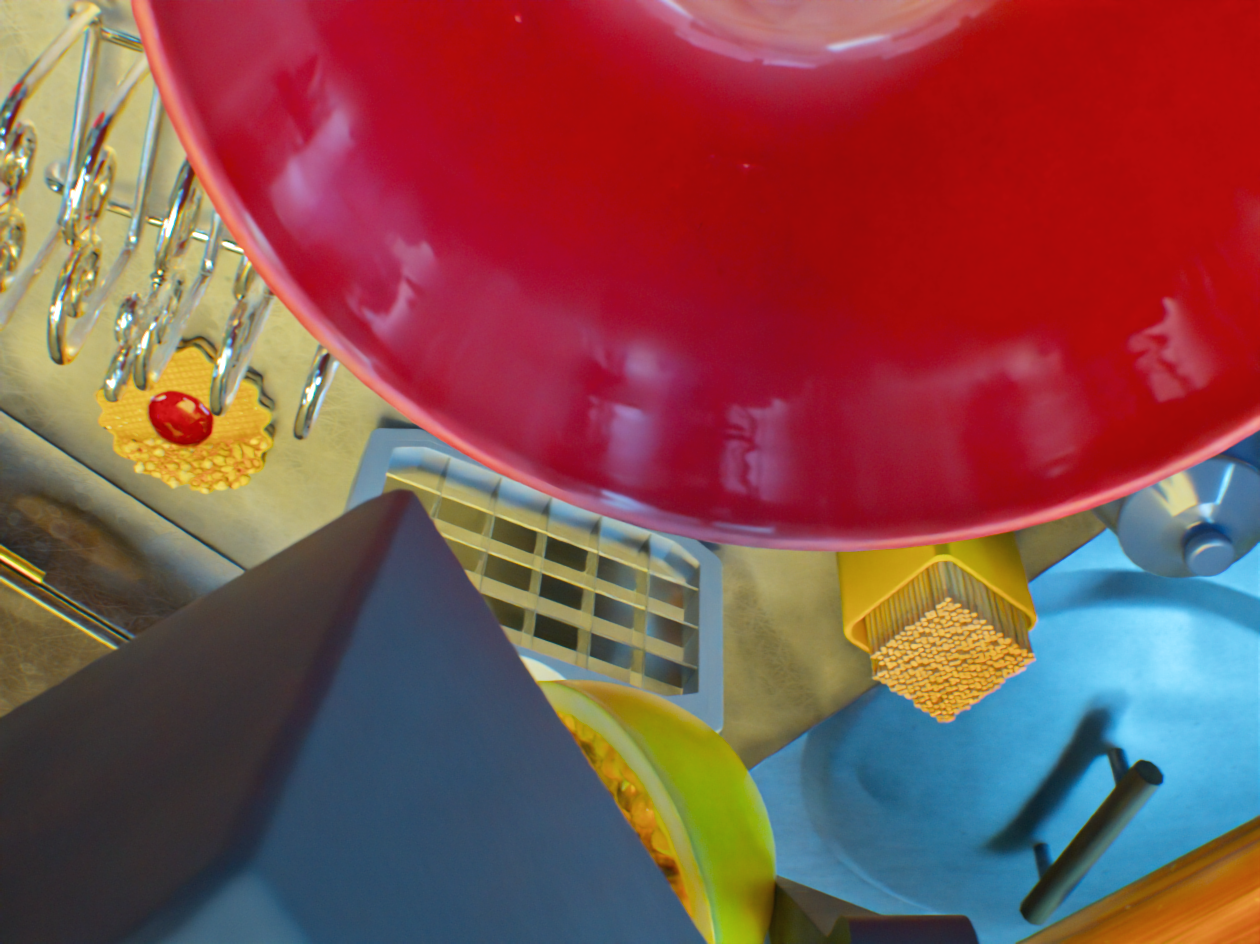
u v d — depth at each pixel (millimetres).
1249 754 874
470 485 517
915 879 971
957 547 483
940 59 407
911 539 341
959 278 383
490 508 509
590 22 399
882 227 398
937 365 371
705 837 251
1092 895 972
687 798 253
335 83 329
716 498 349
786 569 549
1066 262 370
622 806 266
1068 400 349
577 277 374
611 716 260
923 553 482
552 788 50
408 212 344
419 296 337
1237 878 381
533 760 50
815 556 545
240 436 508
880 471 355
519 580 491
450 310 343
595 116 397
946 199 396
